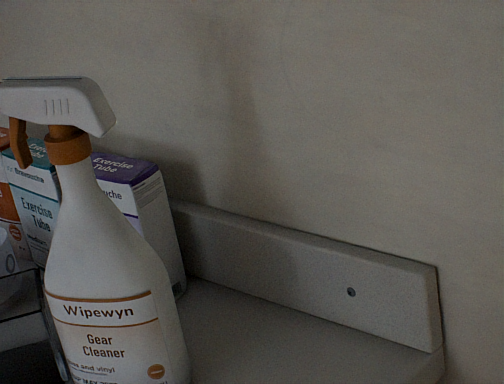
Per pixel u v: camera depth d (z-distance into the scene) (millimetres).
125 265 772
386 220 819
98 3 943
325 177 844
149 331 790
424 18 707
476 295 789
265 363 853
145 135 985
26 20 1035
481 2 669
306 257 873
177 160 968
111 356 804
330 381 816
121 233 774
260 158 888
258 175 899
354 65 769
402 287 811
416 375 809
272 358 857
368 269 828
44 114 737
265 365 850
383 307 836
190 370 840
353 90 781
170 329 804
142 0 899
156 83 938
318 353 853
